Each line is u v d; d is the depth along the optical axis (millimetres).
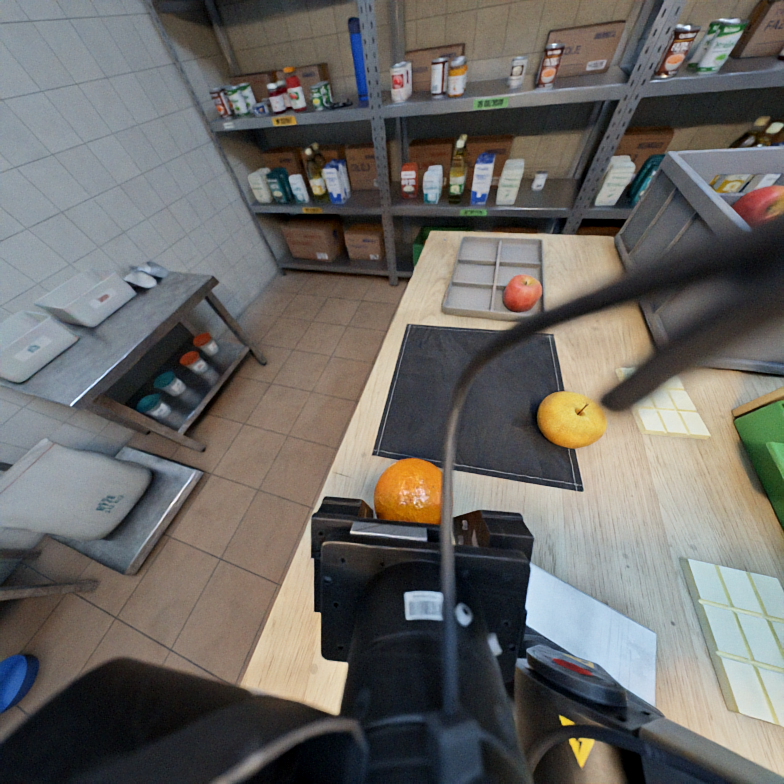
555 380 421
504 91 1133
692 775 92
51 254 1081
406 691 74
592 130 1364
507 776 63
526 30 1201
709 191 381
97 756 51
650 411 366
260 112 1421
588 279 554
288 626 282
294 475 1259
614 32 1048
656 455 341
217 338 1883
